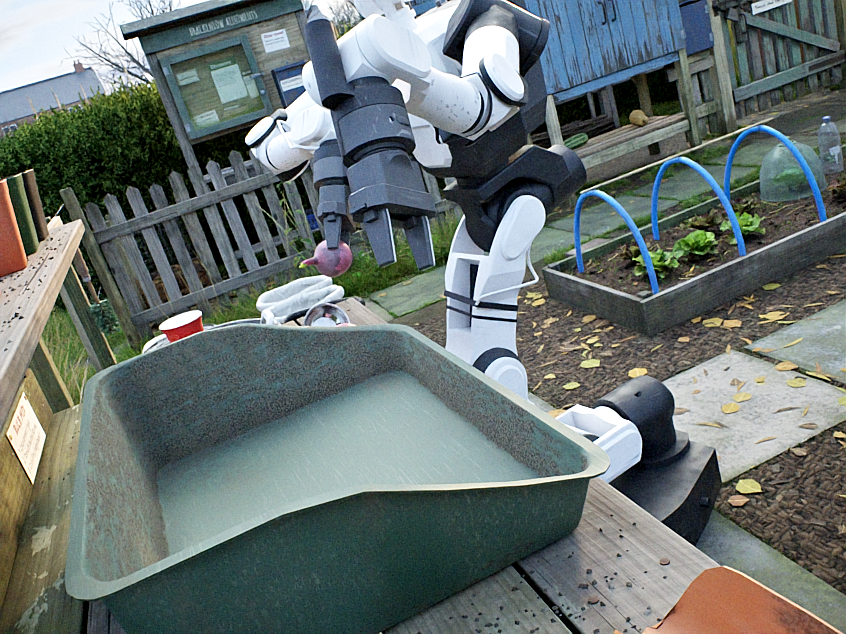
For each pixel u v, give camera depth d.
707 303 3.117
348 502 0.615
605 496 0.768
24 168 6.236
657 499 1.827
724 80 5.739
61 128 6.256
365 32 0.895
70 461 1.266
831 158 3.970
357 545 0.631
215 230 4.870
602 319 3.348
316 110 1.498
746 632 0.534
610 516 0.737
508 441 0.877
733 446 2.228
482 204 1.651
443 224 5.270
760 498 1.994
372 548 0.638
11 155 6.185
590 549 0.702
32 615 0.870
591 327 3.303
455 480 0.866
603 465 0.696
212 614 0.601
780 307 2.954
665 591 0.629
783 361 2.585
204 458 1.115
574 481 0.687
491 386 0.916
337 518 0.616
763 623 0.523
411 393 1.115
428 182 5.266
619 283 3.401
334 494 0.602
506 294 1.657
